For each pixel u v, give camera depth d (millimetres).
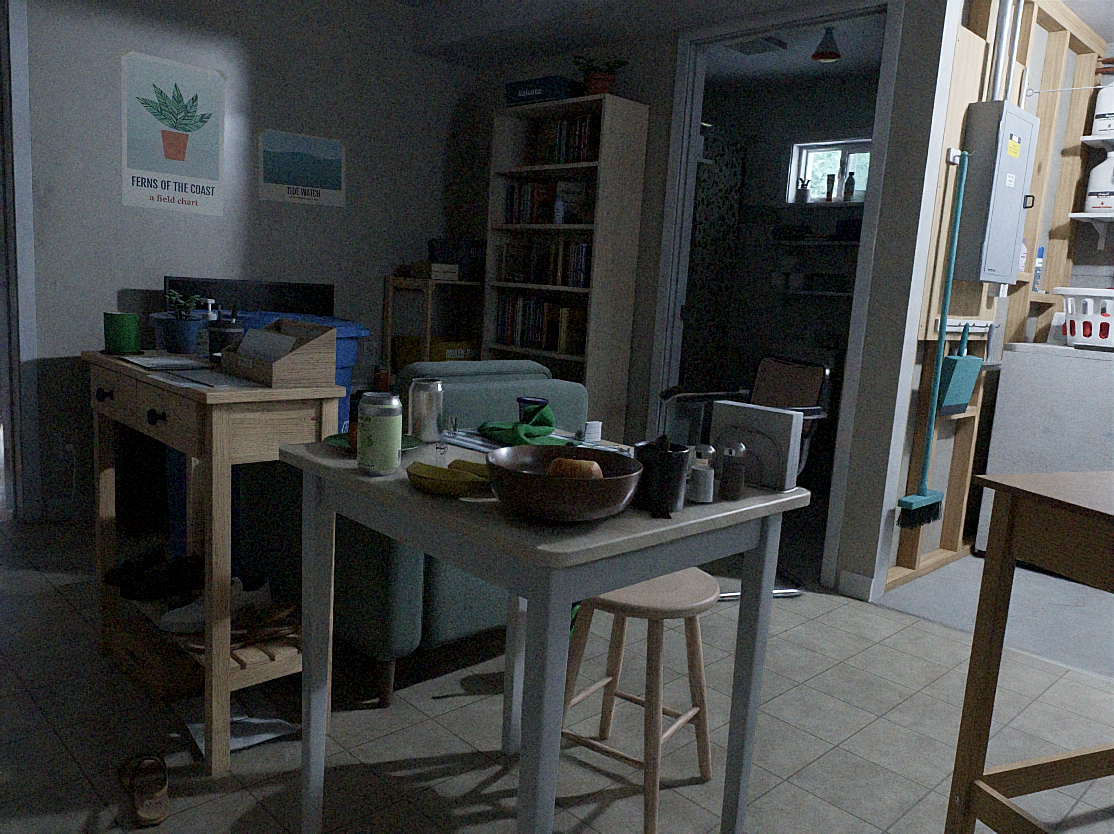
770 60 4601
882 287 2950
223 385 1695
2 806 1629
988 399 3789
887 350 2952
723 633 2683
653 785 1650
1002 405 3571
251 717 1955
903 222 2884
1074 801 1884
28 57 3064
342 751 1890
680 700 2227
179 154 3469
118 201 3341
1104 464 3320
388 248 4211
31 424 3242
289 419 1771
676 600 1656
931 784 1914
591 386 3623
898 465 3035
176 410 1737
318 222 3934
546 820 1116
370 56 3984
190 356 2189
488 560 1151
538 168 3728
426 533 1250
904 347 2918
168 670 2035
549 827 1123
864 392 3021
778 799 1818
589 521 1130
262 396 1693
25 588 2673
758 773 1912
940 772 1965
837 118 4876
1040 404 3468
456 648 2448
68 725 1921
